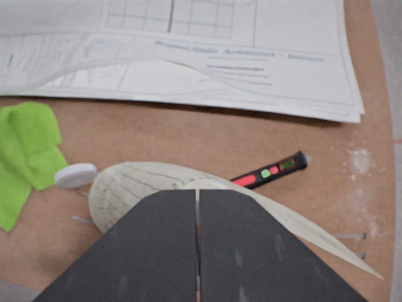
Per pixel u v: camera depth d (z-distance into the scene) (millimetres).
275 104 416
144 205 92
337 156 429
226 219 85
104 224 240
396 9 1565
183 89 428
